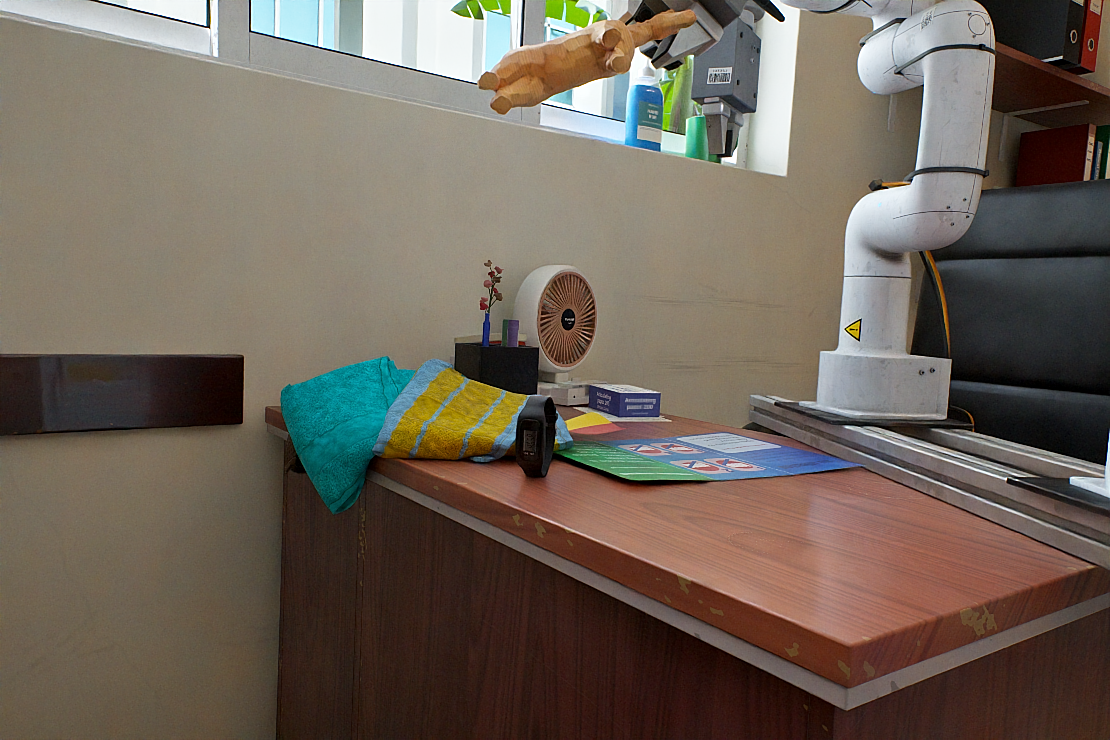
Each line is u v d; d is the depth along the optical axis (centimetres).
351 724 101.4
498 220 143.1
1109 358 144.3
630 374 164.4
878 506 75.2
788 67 185.8
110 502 111.9
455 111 136.5
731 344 180.8
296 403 95.1
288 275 122.8
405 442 85.7
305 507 113.8
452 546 81.0
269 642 126.5
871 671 44.4
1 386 102.2
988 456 89.5
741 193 178.1
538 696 69.5
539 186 147.4
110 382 108.9
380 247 130.9
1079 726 65.7
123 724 115.7
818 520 68.9
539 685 69.4
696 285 172.8
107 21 120.4
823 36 188.7
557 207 150.2
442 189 136.3
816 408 108.6
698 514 68.9
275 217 121.0
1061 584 57.0
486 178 140.9
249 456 122.0
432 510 84.3
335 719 105.5
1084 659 65.2
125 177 109.4
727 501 74.1
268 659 126.7
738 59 95.2
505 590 73.4
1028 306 155.4
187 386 114.4
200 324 116.4
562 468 85.4
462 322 140.8
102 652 113.2
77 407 107.0
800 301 193.2
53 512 108.2
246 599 123.8
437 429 86.8
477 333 142.8
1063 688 63.5
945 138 92.5
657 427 118.0
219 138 115.6
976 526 69.8
